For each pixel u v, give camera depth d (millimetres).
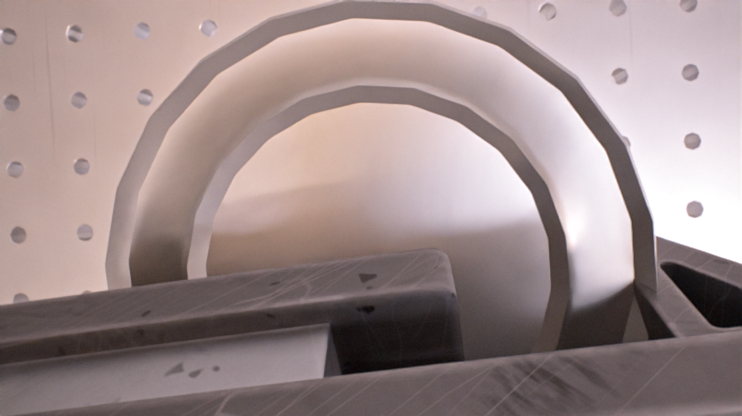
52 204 225
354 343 56
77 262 225
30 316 60
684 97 218
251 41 89
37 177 225
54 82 225
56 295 226
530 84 90
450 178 92
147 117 224
